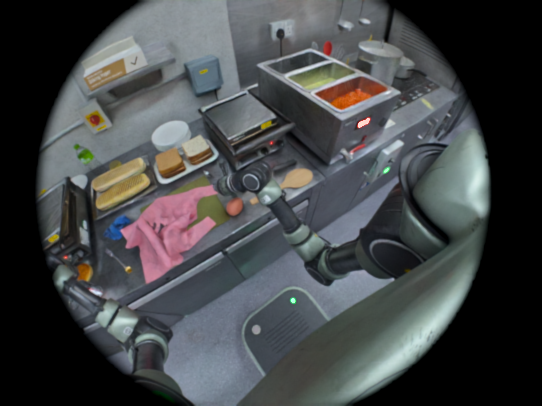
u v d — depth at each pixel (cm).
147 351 34.7
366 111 69.6
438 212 15.5
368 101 70.5
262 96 105.0
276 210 56.1
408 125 99.9
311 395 6.1
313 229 138.1
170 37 79.5
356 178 111.0
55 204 65.7
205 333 128.3
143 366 28.7
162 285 77.9
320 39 120.0
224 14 83.8
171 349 122.8
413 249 19.3
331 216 140.3
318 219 126.9
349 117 66.4
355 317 10.3
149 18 69.2
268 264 138.4
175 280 76.9
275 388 8.4
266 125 85.0
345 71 89.0
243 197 81.2
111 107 84.2
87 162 84.6
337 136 71.3
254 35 98.2
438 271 9.7
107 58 62.5
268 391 8.6
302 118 84.1
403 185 19.6
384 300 10.2
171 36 79.4
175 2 69.8
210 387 109.1
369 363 6.2
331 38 123.4
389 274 27.7
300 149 94.3
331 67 93.0
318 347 9.5
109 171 88.6
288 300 114.9
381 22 132.5
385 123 80.3
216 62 90.7
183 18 76.5
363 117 71.5
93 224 78.8
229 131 81.2
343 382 6.0
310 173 84.6
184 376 113.0
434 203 15.7
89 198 87.2
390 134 96.5
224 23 86.9
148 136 106.8
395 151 103.7
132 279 65.0
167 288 77.1
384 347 6.5
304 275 146.3
